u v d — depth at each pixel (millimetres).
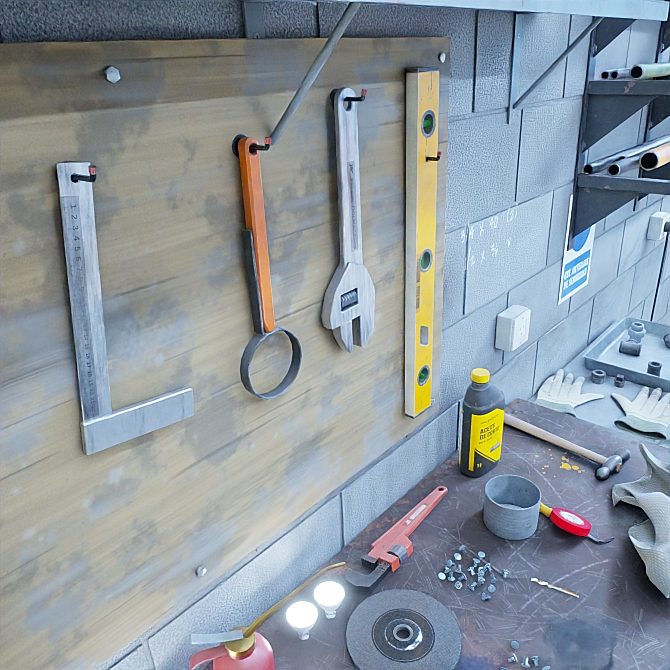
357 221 864
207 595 884
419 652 907
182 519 782
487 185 1200
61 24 544
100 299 609
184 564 805
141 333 667
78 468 649
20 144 526
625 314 2196
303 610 937
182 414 721
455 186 1112
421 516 1167
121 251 624
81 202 570
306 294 852
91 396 629
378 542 1109
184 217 671
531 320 1542
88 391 625
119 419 656
